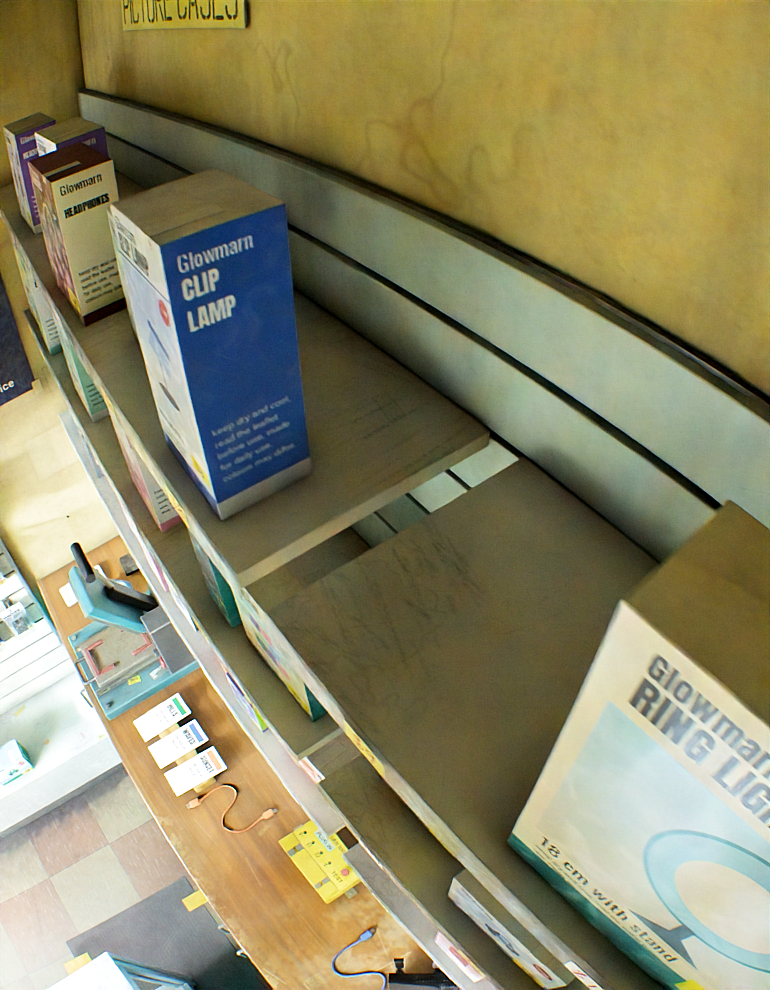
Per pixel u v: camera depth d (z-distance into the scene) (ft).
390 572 1.583
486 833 1.161
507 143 1.435
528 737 1.302
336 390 2.047
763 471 1.241
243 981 5.715
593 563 1.612
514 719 1.330
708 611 0.567
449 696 1.366
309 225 2.189
